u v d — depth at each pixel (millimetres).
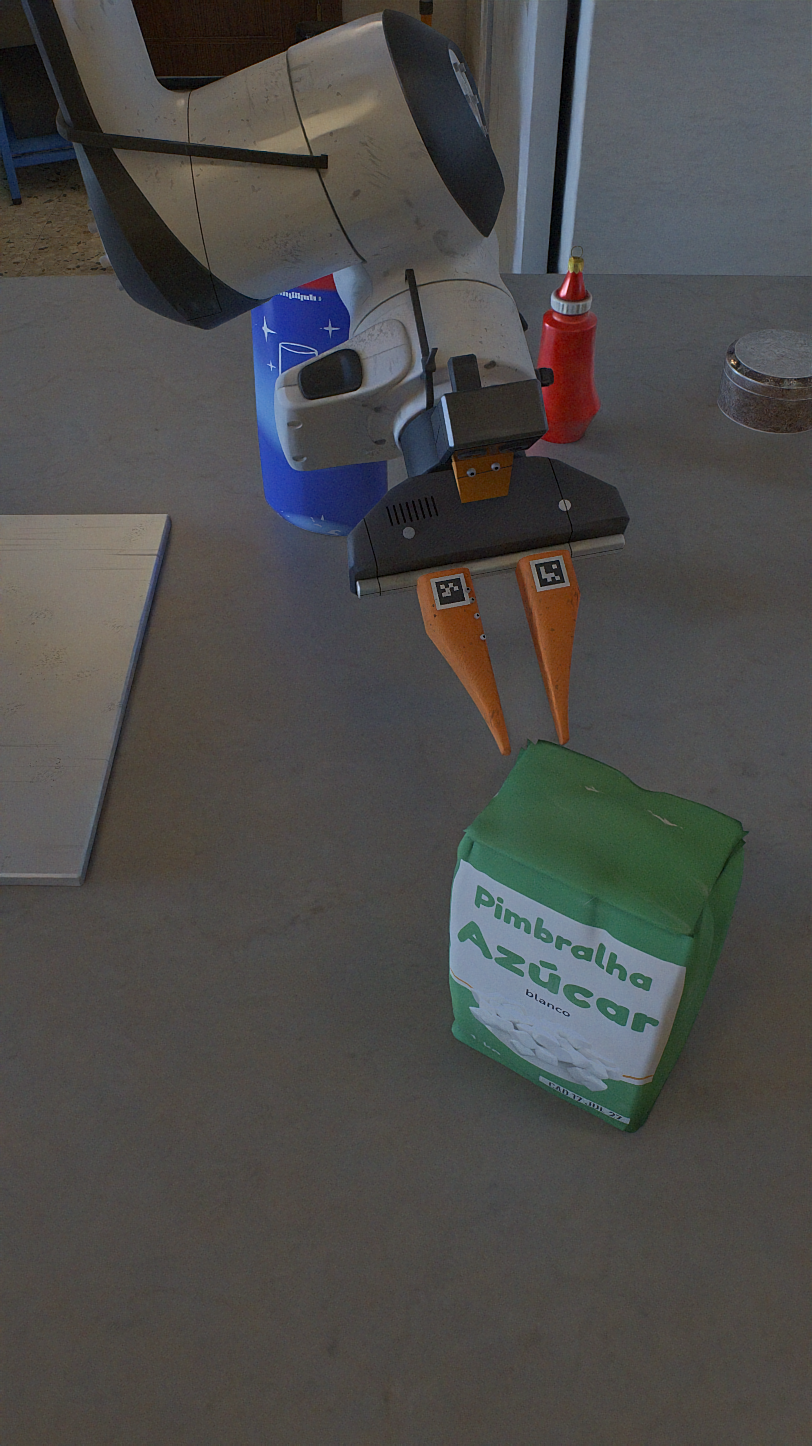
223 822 668
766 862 646
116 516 852
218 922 621
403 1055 568
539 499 554
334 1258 501
